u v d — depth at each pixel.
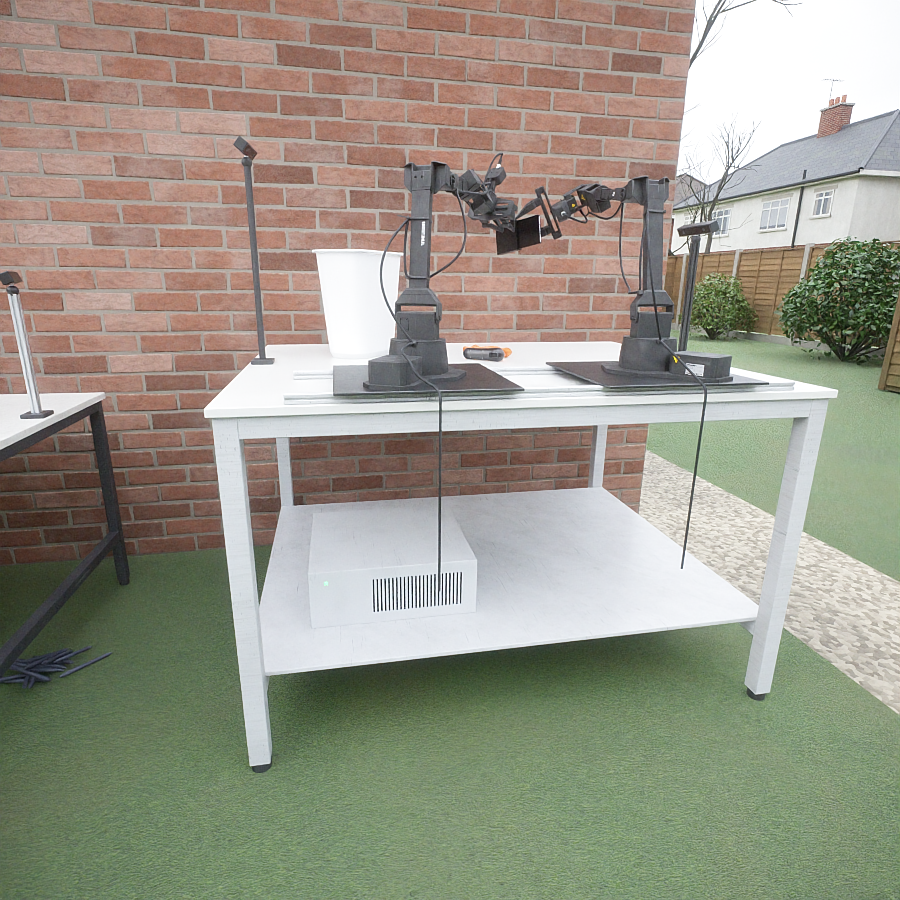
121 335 2.111
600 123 2.242
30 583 2.131
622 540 1.991
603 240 2.375
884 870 1.116
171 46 1.898
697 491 3.195
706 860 1.132
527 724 1.476
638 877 1.098
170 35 1.889
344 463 2.418
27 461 2.167
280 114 2.017
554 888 1.076
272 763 1.348
